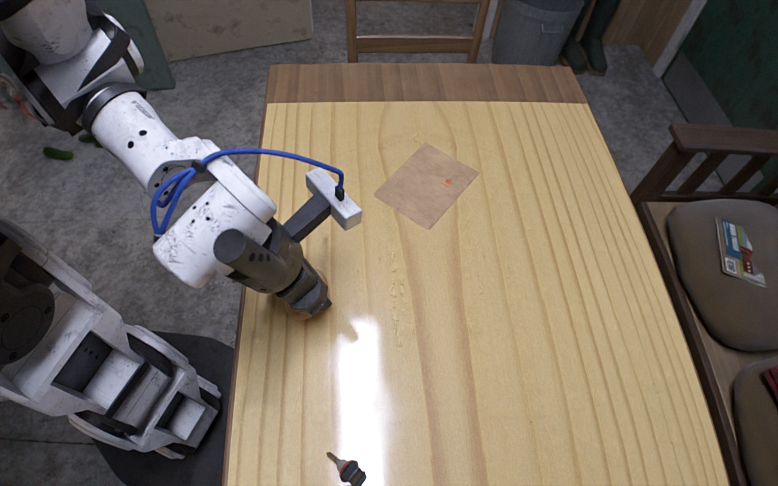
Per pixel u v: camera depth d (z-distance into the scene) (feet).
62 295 1.893
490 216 2.620
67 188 5.765
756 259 3.825
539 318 2.293
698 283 3.833
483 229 2.571
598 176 2.809
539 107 3.130
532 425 2.016
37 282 1.518
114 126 1.458
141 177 1.444
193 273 1.389
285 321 2.252
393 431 1.993
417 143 2.911
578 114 3.109
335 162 2.809
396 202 2.651
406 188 2.709
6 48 1.286
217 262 1.425
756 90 5.262
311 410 2.031
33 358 1.703
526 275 2.422
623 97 7.003
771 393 3.225
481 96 3.183
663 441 1.974
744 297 3.645
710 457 1.929
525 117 3.070
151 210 1.385
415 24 7.836
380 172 2.775
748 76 5.380
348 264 2.431
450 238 2.534
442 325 2.261
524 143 2.938
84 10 1.339
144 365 2.222
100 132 1.479
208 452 3.656
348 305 2.305
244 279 1.588
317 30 7.669
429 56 7.347
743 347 3.594
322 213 1.725
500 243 2.525
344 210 1.687
